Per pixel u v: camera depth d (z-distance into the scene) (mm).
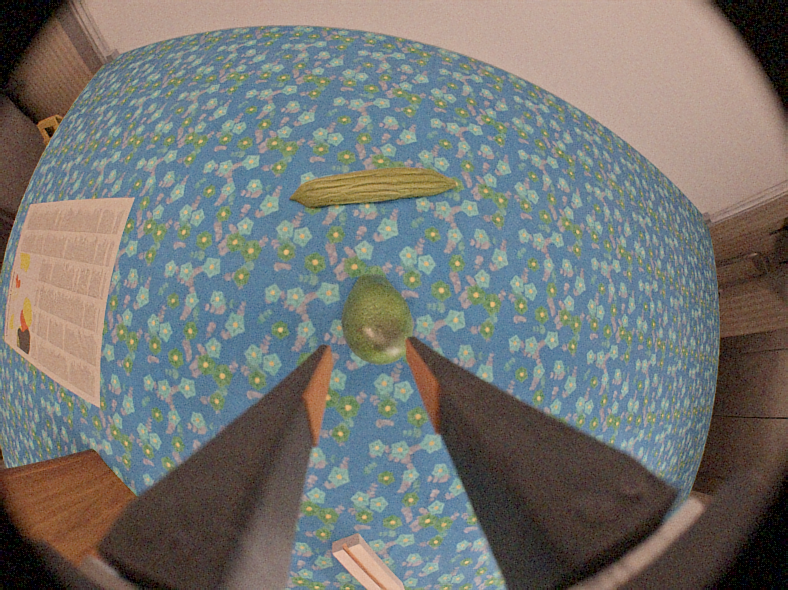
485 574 271
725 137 236
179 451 249
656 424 352
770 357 587
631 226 402
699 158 349
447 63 394
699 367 401
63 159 260
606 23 215
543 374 328
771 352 585
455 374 78
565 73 367
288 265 304
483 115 380
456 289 327
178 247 286
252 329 288
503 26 317
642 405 350
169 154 300
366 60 370
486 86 396
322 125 337
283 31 364
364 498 275
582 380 336
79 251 255
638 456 336
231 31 352
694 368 395
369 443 287
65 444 200
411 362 117
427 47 397
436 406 76
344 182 289
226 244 296
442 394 71
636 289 380
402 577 258
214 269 290
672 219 446
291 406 65
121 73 304
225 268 292
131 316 263
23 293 213
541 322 338
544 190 373
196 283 284
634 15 164
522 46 346
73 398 222
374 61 371
